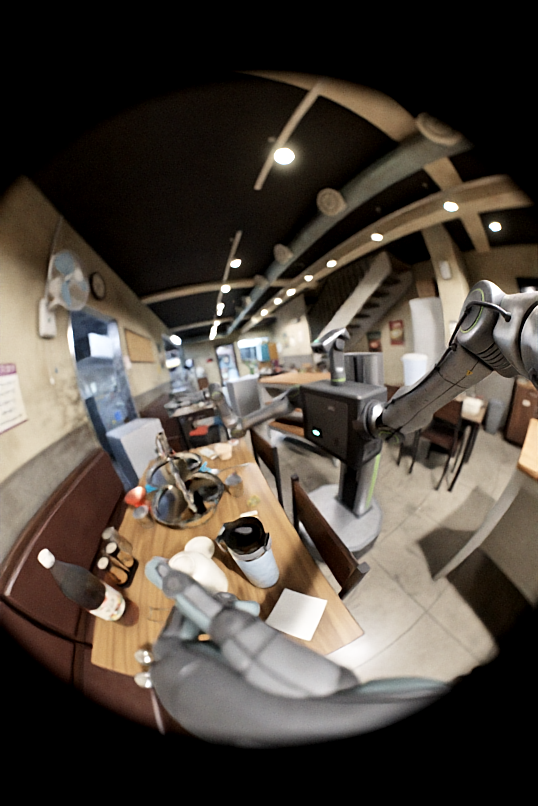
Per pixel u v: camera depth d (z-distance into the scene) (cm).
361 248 138.2
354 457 57.1
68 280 42.0
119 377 164.6
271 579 28.7
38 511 26.9
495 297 5.2
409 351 258.9
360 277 297.0
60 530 32.2
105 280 111.0
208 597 5.7
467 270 90.1
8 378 23.3
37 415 42.7
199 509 51.5
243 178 57.6
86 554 39.2
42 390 47.7
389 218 76.9
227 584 31.7
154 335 314.4
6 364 21.3
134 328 204.5
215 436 225.9
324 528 35.2
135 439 130.8
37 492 31.4
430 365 183.9
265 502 61.9
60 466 52.8
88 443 84.2
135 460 128.5
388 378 327.7
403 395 32.7
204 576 25.9
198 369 757.9
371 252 172.5
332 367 64.6
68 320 67.0
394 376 310.8
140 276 163.5
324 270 212.9
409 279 194.1
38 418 43.2
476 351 10.9
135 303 207.6
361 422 50.8
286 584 30.6
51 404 54.5
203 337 754.4
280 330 569.6
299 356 502.8
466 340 11.5
